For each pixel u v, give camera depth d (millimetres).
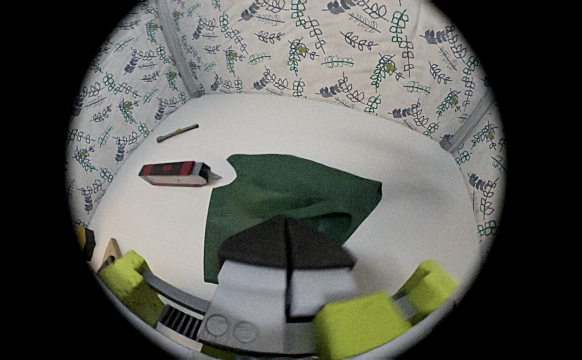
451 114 153
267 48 241
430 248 96
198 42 242
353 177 156
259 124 264
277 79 311
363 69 210
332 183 156
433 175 167
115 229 112
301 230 68
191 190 175
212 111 325
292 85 313
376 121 268
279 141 229
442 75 113
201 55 283
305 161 170
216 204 159
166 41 207
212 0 129
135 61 153
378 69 194
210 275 104
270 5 146
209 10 154
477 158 105
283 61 262
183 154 225
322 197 148
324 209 101
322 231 131
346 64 218
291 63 261
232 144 231
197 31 208
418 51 114
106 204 141
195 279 99
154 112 299
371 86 233
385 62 174
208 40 236
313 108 298
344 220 121
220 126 272
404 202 146
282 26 186
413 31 90
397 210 141
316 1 122
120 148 208
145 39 138
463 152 154
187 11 145
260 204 133
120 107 173
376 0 78
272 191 129
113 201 150
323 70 251
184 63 308
